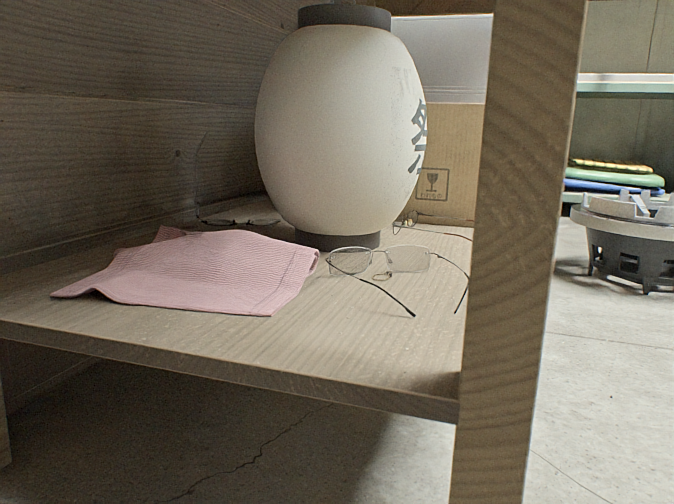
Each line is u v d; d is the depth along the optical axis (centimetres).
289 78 61.7
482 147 29.1
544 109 27.7
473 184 87.3
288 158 62.7
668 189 239.3
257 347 39.4
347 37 61.0
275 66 64.2
